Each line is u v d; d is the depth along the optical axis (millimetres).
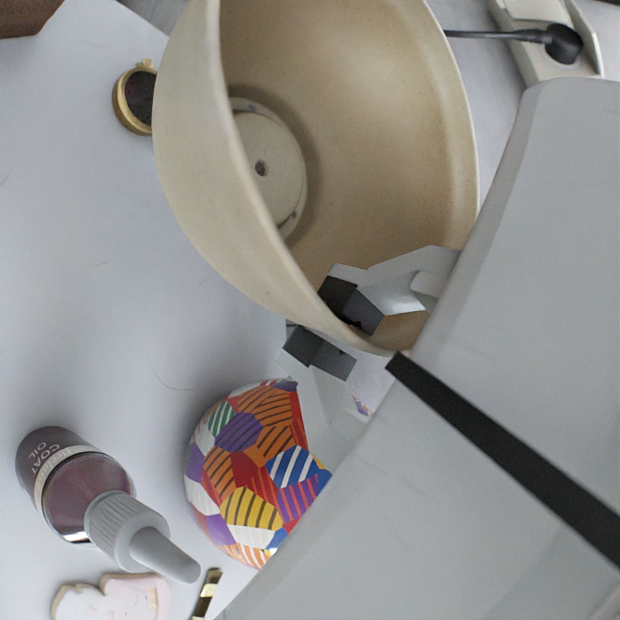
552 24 144
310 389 77
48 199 113
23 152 95
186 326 206
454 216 150
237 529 134
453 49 255
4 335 93
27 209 102
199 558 184
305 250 171
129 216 161
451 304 53
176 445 186
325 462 62
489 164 253
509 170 56
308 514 51
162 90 53
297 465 142
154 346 178
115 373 150
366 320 91
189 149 52
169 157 60
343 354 89
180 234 202
